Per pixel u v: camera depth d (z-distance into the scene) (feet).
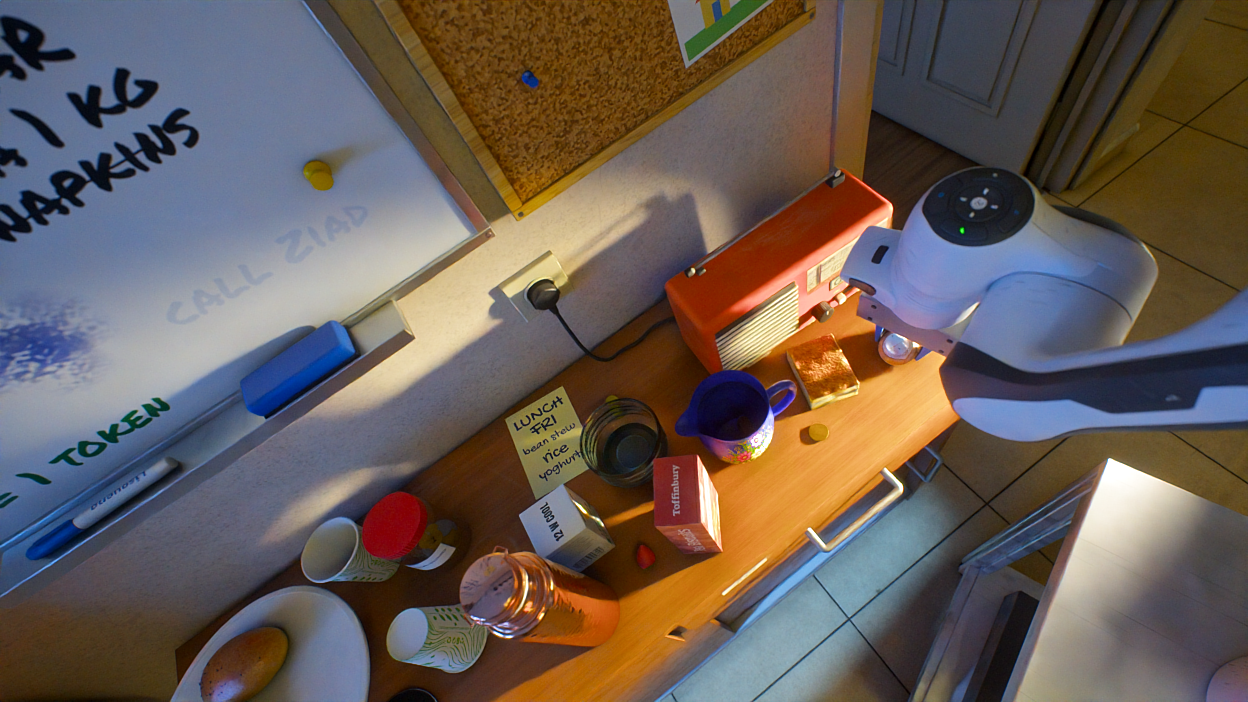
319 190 1.611
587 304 2.778
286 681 2.238
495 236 2.195
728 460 2.303
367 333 1.992
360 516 2.891
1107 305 1.322
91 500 1.910
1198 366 0.950
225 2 1.303
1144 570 2.142
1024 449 4.788
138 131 1.370
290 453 2.352
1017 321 1.370
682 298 2.332
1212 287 5.082
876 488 3.978
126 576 2.313
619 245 2.625
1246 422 0.988
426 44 1.573
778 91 2.542
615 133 2.125
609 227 2.510
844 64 2.608
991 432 1.460
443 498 2.751
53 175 1.344
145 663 2.731
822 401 2.466
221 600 2.729
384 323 1.996
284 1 1.356
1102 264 1.334
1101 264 1.336
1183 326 4.976
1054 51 4.935
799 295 2.418
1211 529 2.157
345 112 1.579
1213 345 0.943
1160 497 2.242
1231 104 5.940
